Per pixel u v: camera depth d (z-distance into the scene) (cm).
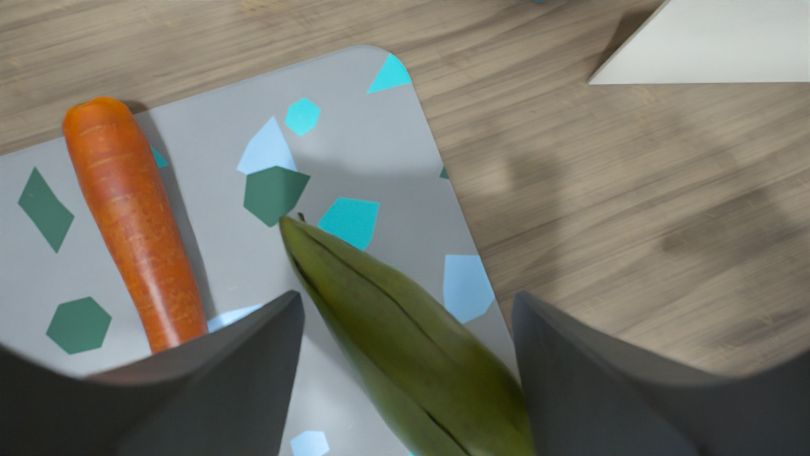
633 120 27.5
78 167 21.1
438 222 25.5
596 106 27.3
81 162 21.0
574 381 10.3
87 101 22.1
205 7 24.9
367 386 14.3
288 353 13.7
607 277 26.6
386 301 13.9
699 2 21.0
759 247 27.9
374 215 25.1
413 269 25.1
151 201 21.6
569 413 10.6
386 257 25.0
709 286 27.3
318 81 25.2
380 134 25.4
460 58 26.5
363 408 24.3
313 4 25.7
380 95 25.6
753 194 28.1
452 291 25.3
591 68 27.4
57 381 5.3
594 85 27.4
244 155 24.5
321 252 14.1
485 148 26.3
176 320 21.4
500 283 25.8
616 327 26.4
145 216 21.3
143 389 6.9
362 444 24.1
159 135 24.0
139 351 23.1
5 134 23.2
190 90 24.5
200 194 24.0
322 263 14.1
